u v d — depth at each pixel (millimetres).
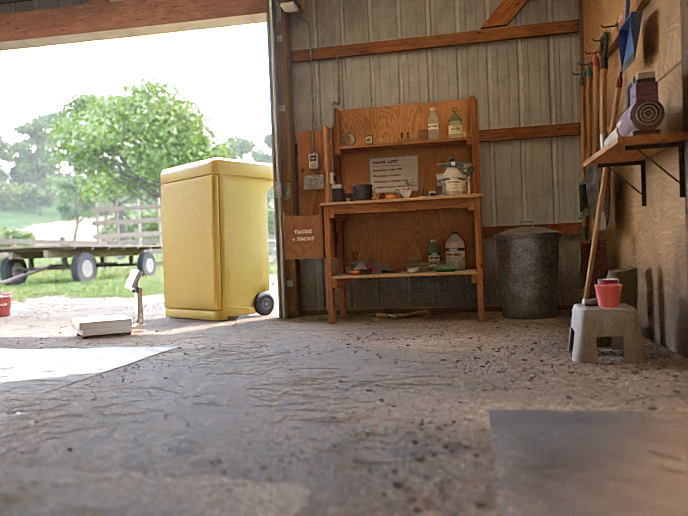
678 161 2612
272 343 3649
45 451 1722
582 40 4665
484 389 2230
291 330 4239
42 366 3163
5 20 5523
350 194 4644
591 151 4176
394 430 1783
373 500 1288
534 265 4294
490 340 3419
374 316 4946
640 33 3174
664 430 1678
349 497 1308
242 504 1291
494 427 1762
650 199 3093
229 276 5142
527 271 4305
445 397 2147
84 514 1275
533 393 2156
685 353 2678
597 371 2487
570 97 4829
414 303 5086
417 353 3092
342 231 4936
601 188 3507
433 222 4853
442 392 2224
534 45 4870
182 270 5369
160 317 5637
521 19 4884
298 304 5129
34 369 3082
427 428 1789
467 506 1239
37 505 1337
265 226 5435
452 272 4323
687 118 2548
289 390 2363
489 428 1759
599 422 1773
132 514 1267
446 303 5042
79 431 1912
